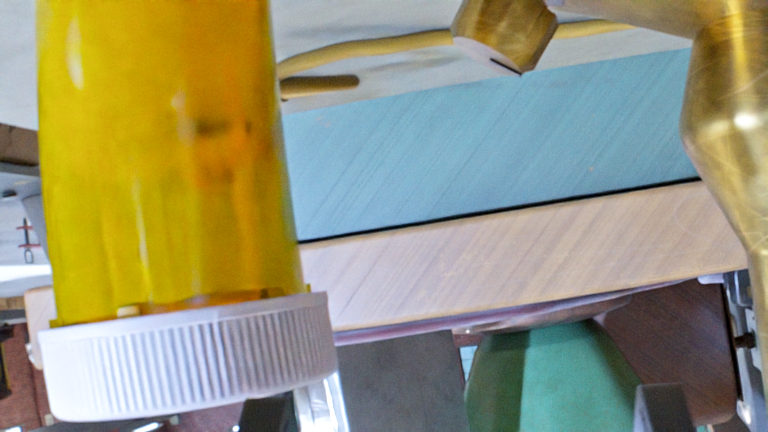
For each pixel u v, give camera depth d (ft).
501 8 0.521
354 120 1.458
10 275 36.200
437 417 1.707
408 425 1.622
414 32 0.933
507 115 1.467
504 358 2.033
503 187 1.460
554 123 1.469
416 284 1.380
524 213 1.394
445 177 1.457
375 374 1.567
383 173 1.454
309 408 1.553
